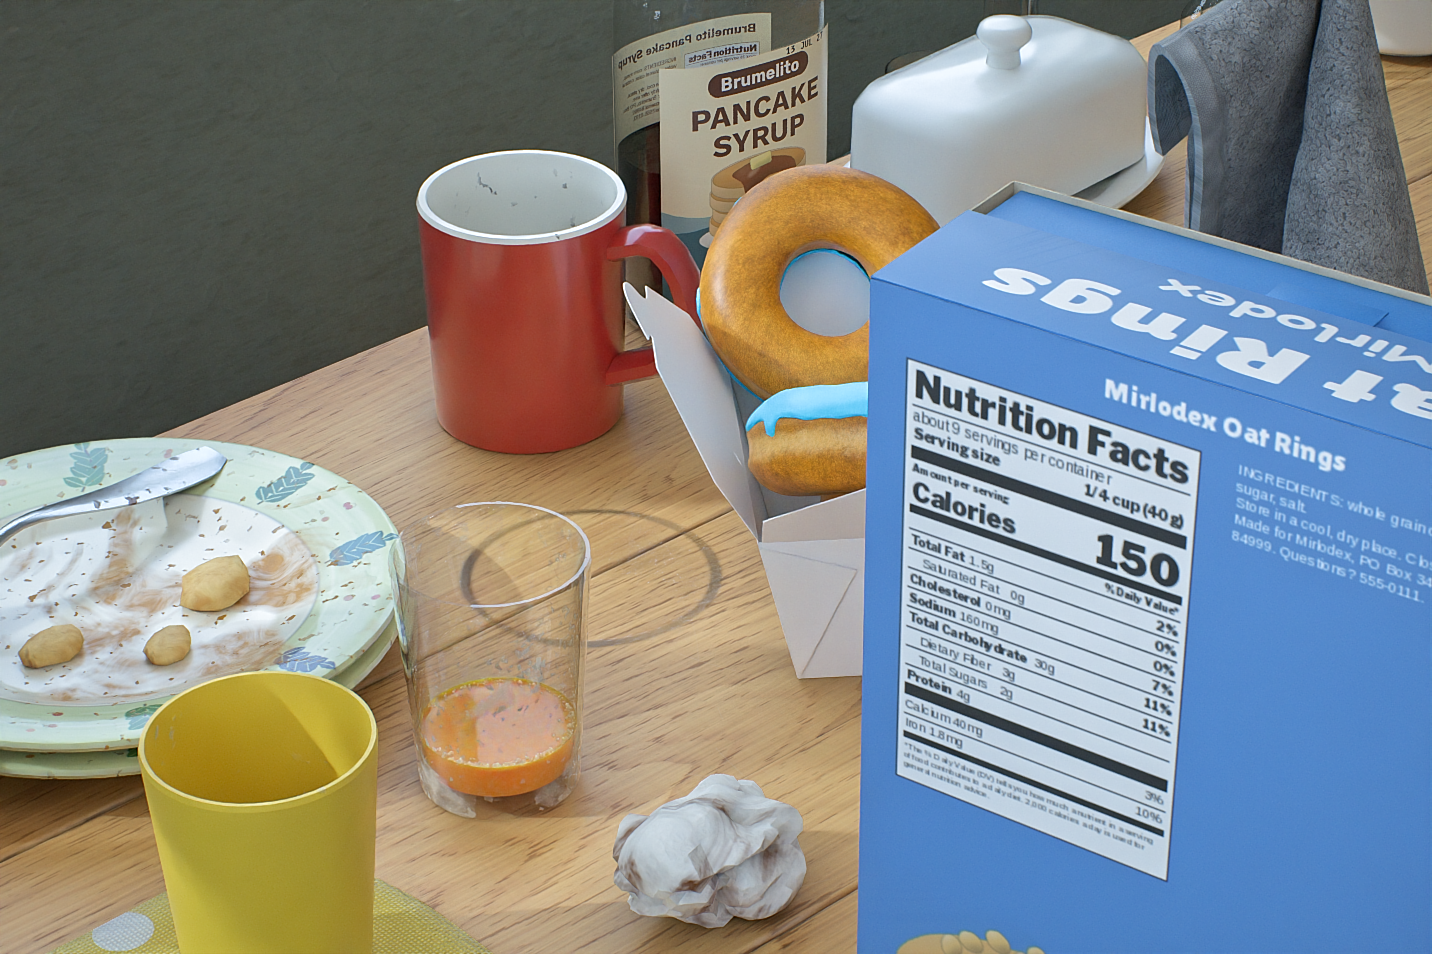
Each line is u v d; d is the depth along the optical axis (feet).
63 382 5.808
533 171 4.274
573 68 6.383
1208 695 2.559
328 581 3.796
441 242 4.092
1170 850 2.652
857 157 4.711
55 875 3.450
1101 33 4.852
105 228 5.745
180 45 5.708
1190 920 2.671
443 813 3.540
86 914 3.392
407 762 3.623
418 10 6.054
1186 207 3.850
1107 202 4.734
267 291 6.057
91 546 3.915
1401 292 2.560
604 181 4.216
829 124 6.965
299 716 3.243
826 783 3.584
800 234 3.901
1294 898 2.595
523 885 3.429
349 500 3.930
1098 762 2.657
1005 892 2.783
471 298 4.104
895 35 7.005
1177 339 2.485
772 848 3.360
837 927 3.365
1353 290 2.572
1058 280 2.572
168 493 3.947
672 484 4.145
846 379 3.834
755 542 4.022
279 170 5.968
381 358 4.443
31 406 5.779
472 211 4.276
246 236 5.973
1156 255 2.628
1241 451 2.441
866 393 3.484
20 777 3.604
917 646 2.722
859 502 3.523
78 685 3.650
